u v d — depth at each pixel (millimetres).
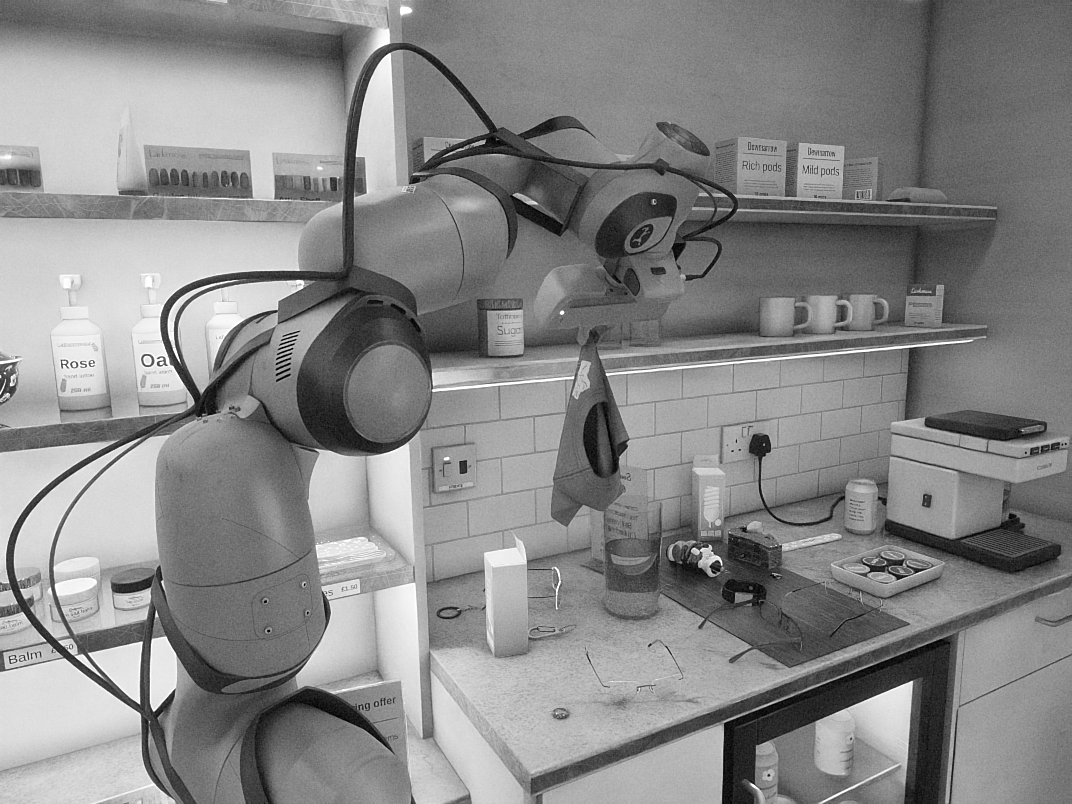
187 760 586
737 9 1615
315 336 533
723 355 1424
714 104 1620
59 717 1164
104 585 1168
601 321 1000
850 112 1819
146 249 1133
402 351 534
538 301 960
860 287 1921
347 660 1378
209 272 1178
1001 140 1785
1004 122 1775
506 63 1381
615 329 1578
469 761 1064
